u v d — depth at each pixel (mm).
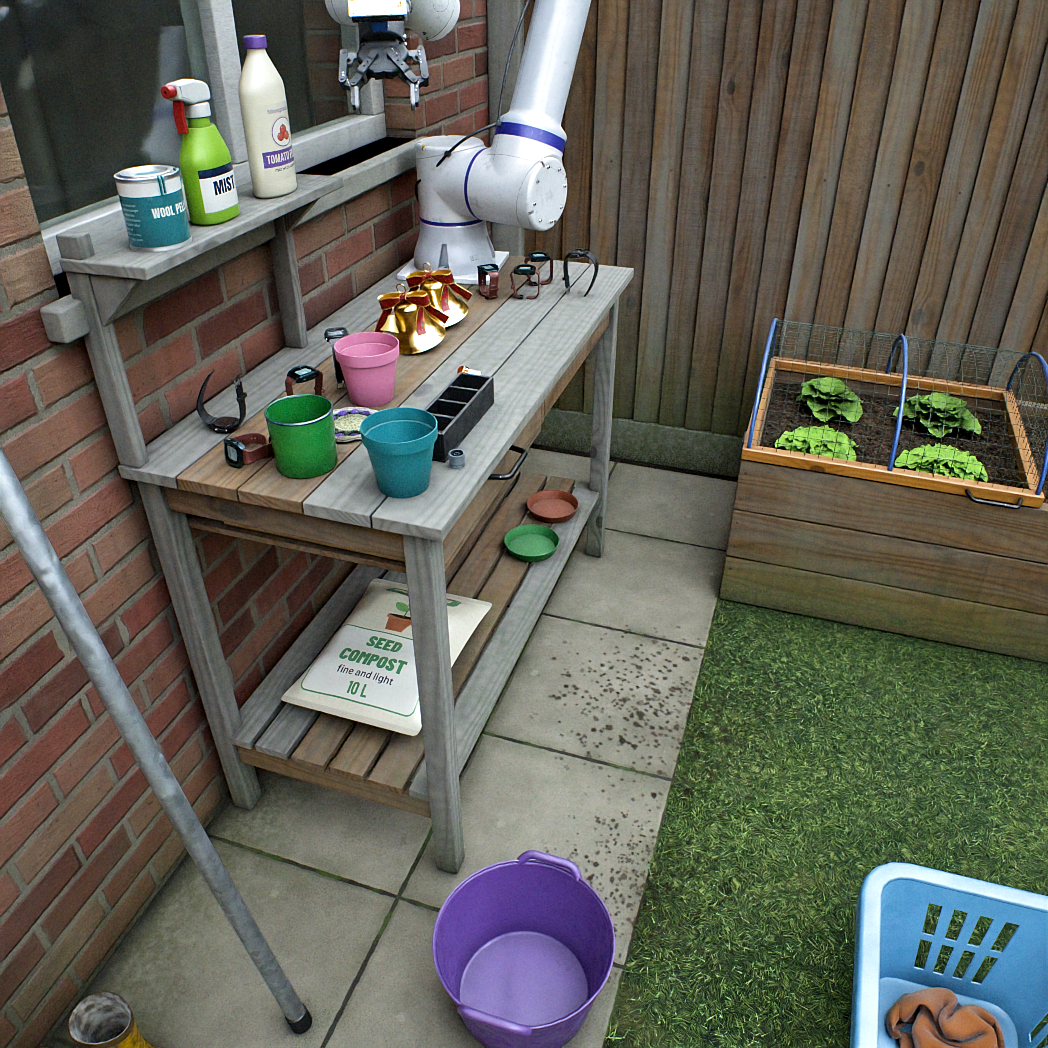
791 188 2422
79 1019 1283
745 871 1714
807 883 1689
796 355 2678
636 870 1717
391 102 2106
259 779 1900
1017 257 2329
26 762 1288
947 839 1768
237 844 1761
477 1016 1287
